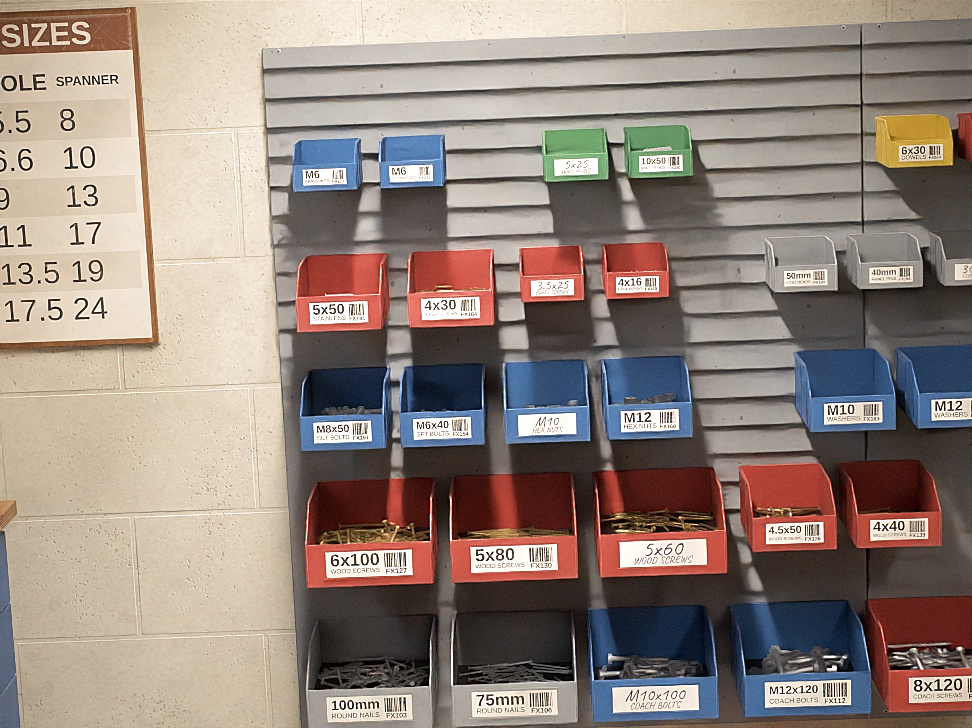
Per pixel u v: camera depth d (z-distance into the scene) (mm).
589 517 3862
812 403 3601
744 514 3767
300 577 3878
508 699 3660
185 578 3909
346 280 3781
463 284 3779
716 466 3843
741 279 3773
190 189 3788
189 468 3874
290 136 3754
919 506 3819
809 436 3831
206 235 3802
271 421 3857
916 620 3870
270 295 3818
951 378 3795
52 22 3730
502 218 3773
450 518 3651
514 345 3800
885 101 3717
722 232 3771
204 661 3936
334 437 3623
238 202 3791
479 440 3620
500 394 3815
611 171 3745
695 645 3885
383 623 3887
